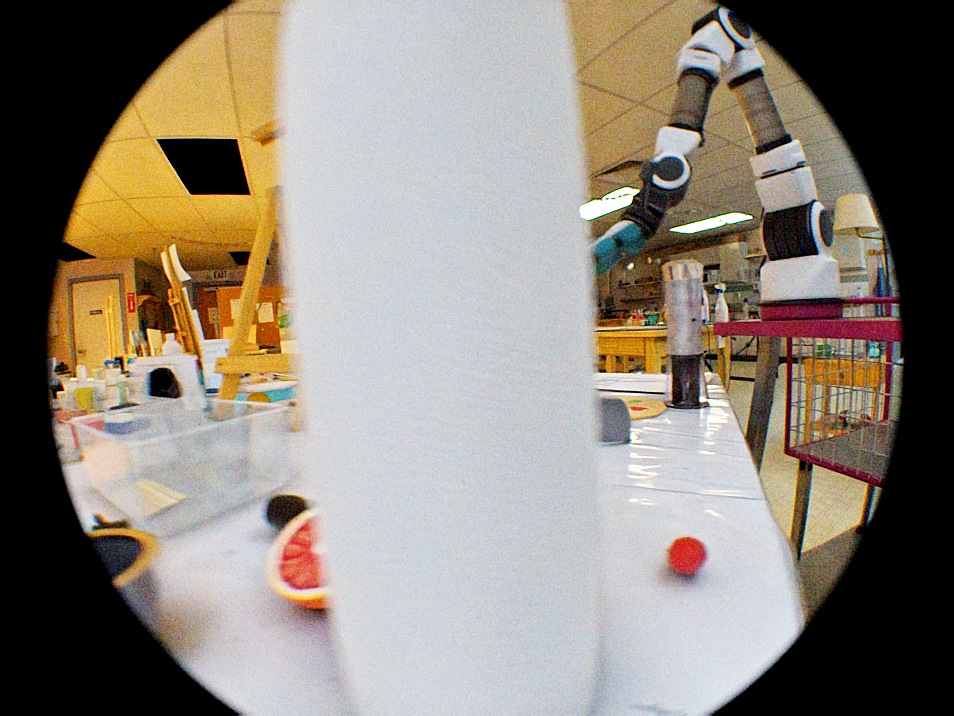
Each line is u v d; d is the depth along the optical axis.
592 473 0.124
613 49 1.777
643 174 0.514
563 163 0.108
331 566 0.119
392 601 0.103
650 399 0.683
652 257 8.128
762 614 0.169
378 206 0.093
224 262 6.037
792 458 1.978
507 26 0.094
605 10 1.487
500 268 0.096
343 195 0.095
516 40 0.096
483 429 0.097
